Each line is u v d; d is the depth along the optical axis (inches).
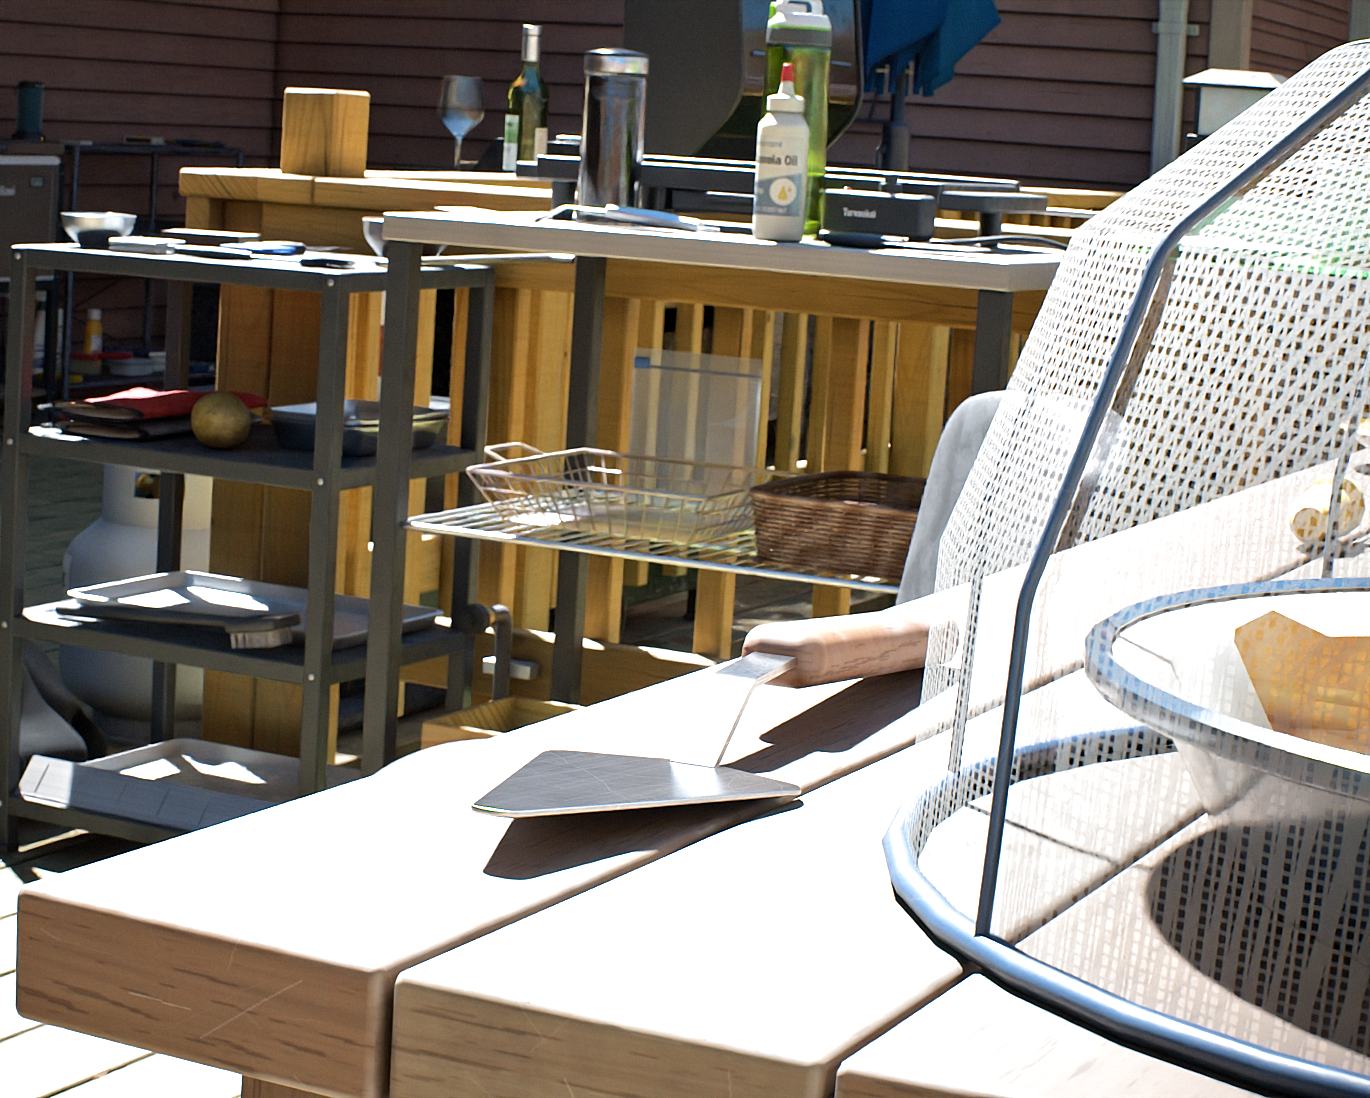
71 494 287.11
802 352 231.61
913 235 122.87
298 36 400.82
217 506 163.26
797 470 237.15
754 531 136.35
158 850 20.71
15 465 147.38
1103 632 21.83
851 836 22.36
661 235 123.36
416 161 393.45
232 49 393.57
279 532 161.42
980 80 355.18
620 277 148.57
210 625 144.11
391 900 19.78
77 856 150.35
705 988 18.16
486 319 150.03
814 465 238.08
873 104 361.01
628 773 23.32
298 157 158.91
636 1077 17.39
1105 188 348.73
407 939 18.85
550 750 24.30
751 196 128.23
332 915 19.31
